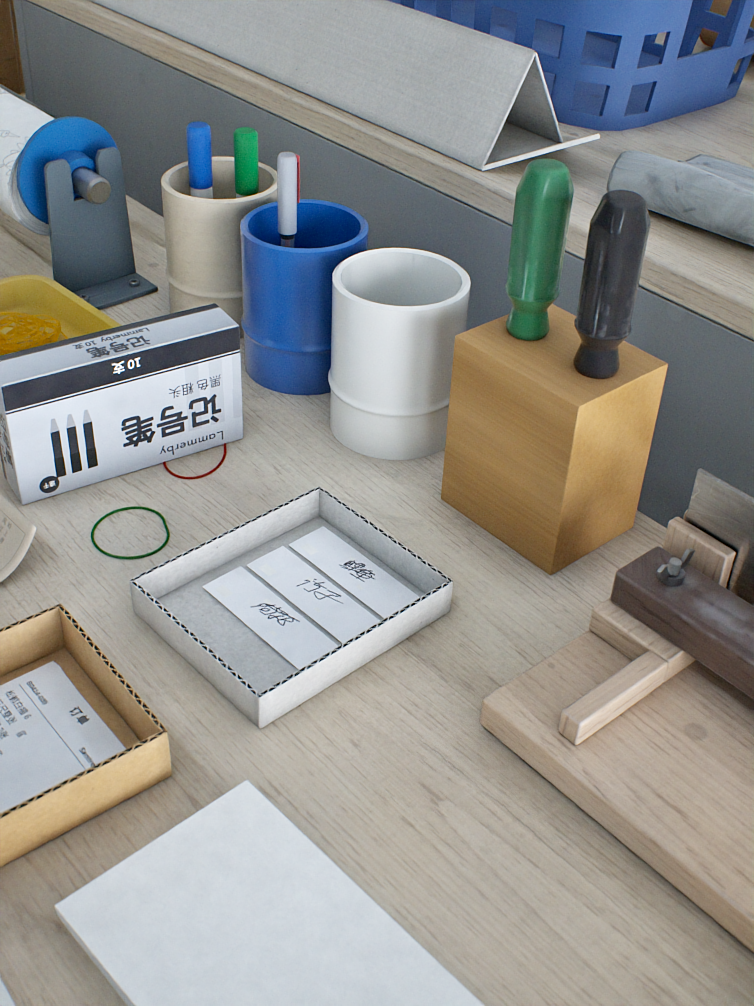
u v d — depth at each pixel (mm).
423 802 527
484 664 598
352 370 713
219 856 488
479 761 547
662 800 506
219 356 707
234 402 732
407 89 862
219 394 723
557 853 507
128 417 695
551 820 521
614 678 543
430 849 507
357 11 901
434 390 717
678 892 493
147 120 1114
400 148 852
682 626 552
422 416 724
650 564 579
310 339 772
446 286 738
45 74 1242
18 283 862
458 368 650
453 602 635
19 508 687
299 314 760
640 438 647
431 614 615
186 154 1082
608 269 570
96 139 875
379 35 884
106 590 632
